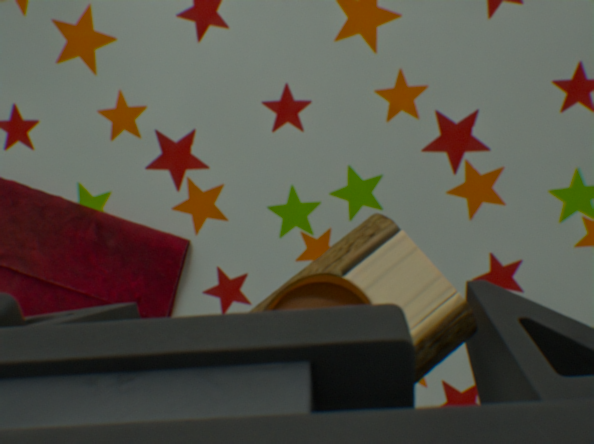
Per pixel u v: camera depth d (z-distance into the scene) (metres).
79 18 0.378
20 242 0.400
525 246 0.383
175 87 0.381
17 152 0.396
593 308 0.387
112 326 0.061
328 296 0.111
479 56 0.365
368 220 0.110
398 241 0.101
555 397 0.076
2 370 0.057
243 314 0.061
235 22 0.372
